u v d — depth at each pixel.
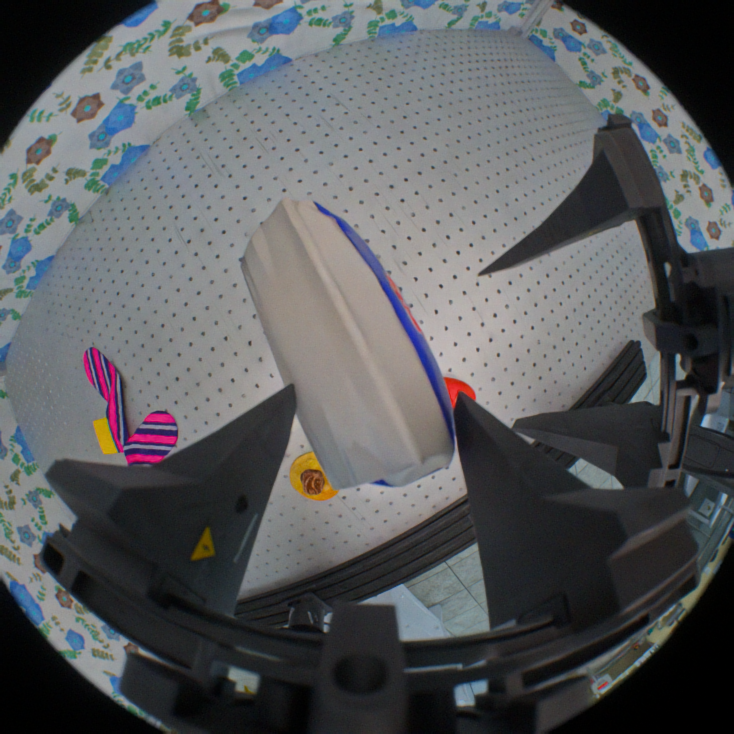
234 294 0.355
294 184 0.340
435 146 0.342
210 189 0.332
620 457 0.081
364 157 0.340
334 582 0.388
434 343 0.378
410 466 0.079
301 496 0.395
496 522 0.065
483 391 0.391
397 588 1.109
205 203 0.335
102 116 0.173
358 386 0.088
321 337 0.095
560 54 0.264
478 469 0.078
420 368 0.098
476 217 0.359
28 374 0.337
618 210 0.055
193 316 0.355
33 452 0.357
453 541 0.389
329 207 0.348
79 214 0.300
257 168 0.333
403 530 0.413
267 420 0.082
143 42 0.102
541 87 0.322
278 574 0.414
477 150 0.344
